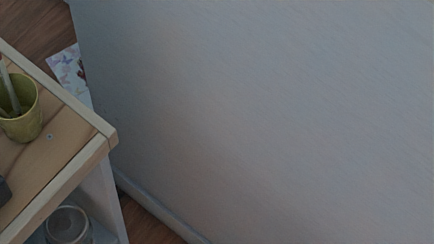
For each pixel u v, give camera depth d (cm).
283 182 142.8
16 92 112.2
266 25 108.4
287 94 118.4
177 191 188.4
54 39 237.0
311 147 125.6
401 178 113.5
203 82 135.1
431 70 91.0
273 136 132.0
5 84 107.8
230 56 121.8
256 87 123.5
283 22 105.0
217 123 143.6
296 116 121.5
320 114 116.1
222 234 189.2
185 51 131.1
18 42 236.4
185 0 118.5
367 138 111.9
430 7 83.3
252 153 142.8
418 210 116.8
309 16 99.9
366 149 114.3
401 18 87.9
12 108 114.8
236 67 123.1
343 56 101.2
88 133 114.1
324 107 113.8
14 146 112.9
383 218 126.5
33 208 109.0
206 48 125.3
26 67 118.6
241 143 142.9
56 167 111.7
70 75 231.6
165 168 182.0
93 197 139.8
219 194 170.2
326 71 106.6
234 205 168.9
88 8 145.2
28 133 110.8
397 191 117.0
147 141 176.8
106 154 116.8
